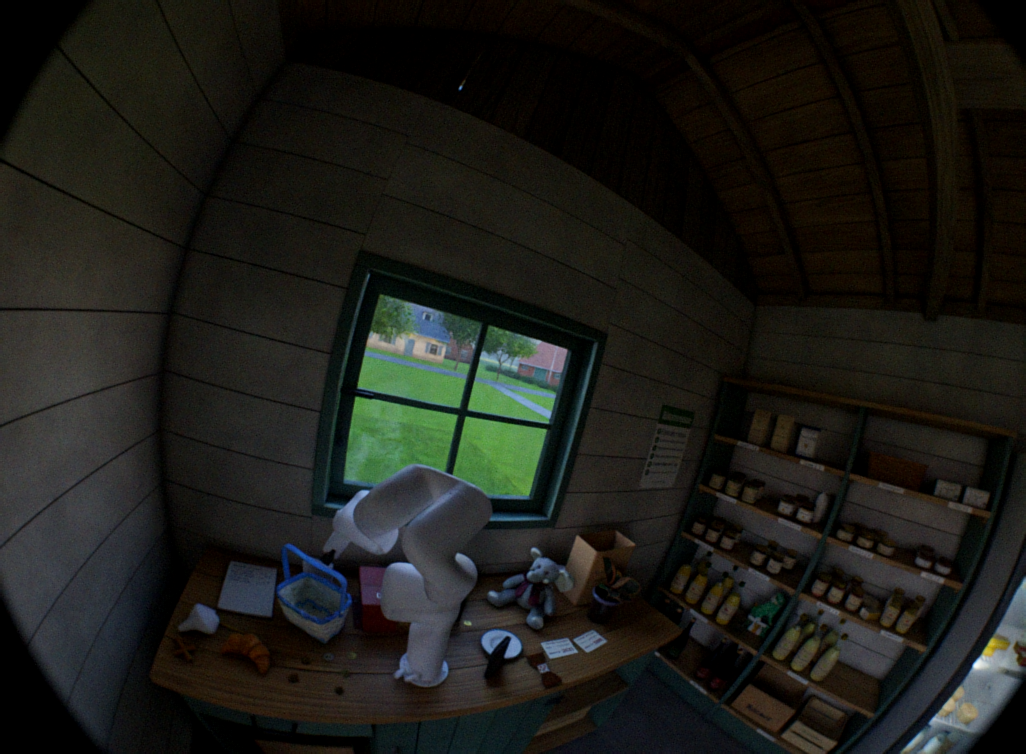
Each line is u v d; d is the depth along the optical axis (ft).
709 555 5.189
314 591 2.080
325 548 2.210
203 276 1.857
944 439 2.164
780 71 2.330
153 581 1.153
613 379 4.154
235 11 0.624
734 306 5.524
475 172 2.979
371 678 1.561
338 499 2.837
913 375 2.867
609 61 3.477
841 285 4.260
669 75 3.456
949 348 2.256
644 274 4.228
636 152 3.961
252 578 1.910
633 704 3.677
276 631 1.546
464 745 1.692
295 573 2.341
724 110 3.307
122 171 0.593
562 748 2.660
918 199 1.983
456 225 2.978
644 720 3.254
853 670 1.913
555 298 3.606
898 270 3.015
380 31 2.103
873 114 1.756
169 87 0.596
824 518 3.531
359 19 1.823
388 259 2.687
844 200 3.127
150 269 1.261
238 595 1.619
